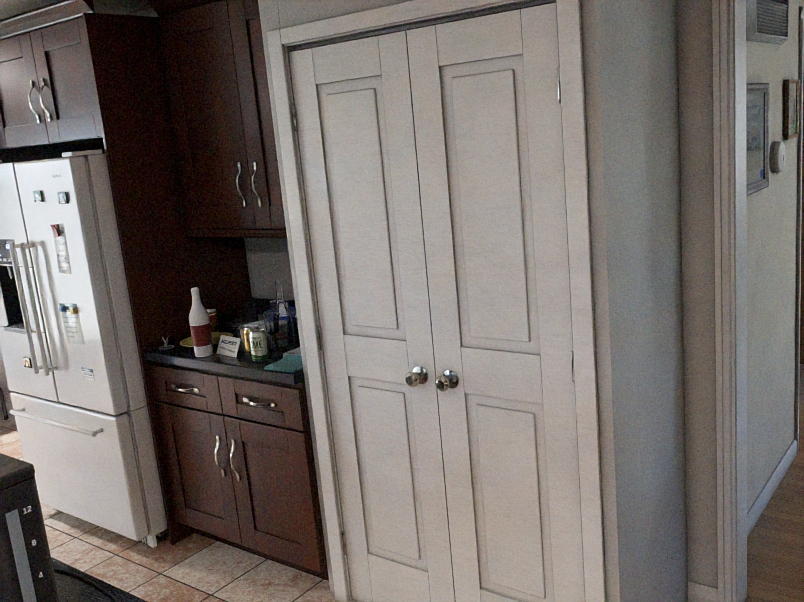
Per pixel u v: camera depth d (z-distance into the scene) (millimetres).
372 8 2403
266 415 3075
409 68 2380
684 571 2820
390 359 2675
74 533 3838
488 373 2447
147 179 3424
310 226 2761
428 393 2608
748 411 3213
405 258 2542
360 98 2512
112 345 3368
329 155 2651
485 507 2575
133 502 3492
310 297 2810
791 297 3731
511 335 2370
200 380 3279
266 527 3245
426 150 2402
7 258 3646
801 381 4979
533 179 2210
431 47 2312
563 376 2292
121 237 3341
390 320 2641
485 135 2274
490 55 2205
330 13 2502
